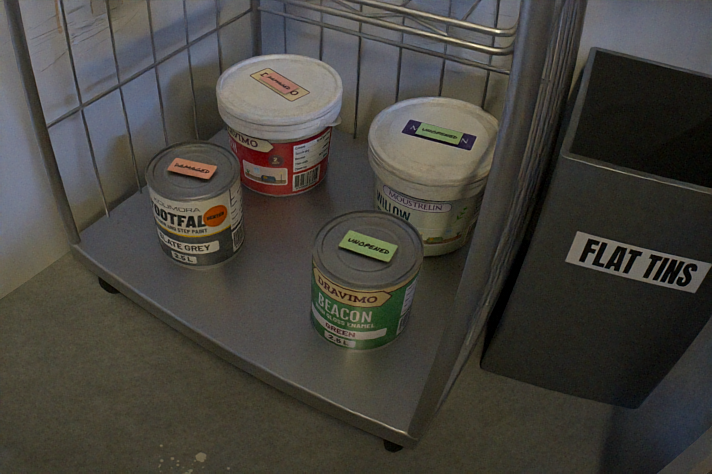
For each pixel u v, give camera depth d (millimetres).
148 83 1259
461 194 826
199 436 731
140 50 1219
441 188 821
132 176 1266
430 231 877
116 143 1206
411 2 1112
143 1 1199
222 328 786
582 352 689
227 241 907
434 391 527
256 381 844
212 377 851
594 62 885
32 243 1038
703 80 766
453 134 913
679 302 570
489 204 415
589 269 649
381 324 711
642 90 842
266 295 851
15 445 659
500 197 407
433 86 1142
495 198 408
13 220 991
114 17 1139
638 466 538
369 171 1142
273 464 682
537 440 657
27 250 1028
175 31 1302
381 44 1183
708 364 678
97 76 1128
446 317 782
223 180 895
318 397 665
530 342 744
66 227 925
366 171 1142
